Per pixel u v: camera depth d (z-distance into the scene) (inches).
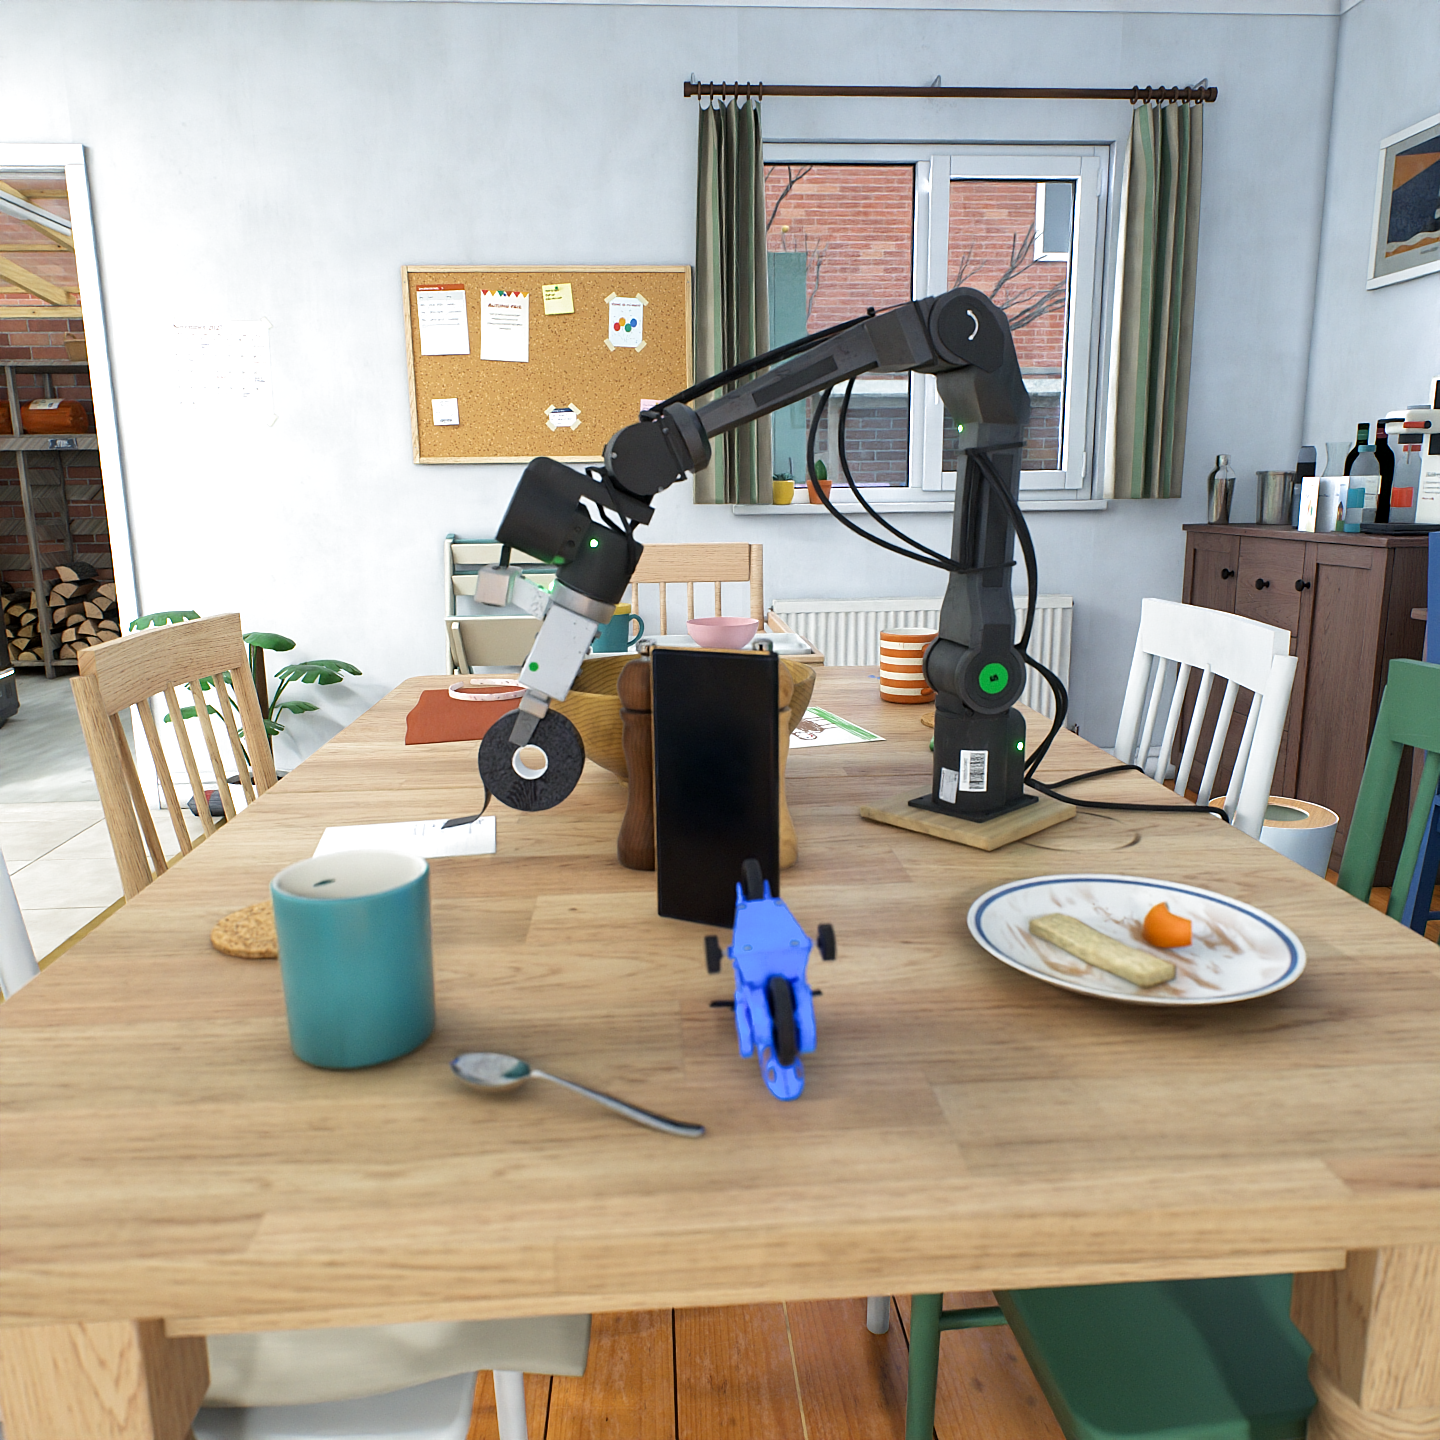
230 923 29.90
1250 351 143.90
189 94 129.82
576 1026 24.46
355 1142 20.22
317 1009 22.35
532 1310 22.36
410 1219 18.07
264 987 26.56
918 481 146.04
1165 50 135.90
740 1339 54.37
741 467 139.91
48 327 249.62
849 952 28.14
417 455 139.01
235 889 33.10
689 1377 52.08
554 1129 20.55
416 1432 27.85
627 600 145.04
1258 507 139.75
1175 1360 29.84
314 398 137.48
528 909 31.26
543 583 139.83
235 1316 21.94
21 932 39.45
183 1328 21.92
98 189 131.19
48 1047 23.81
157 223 132.35
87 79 128.80
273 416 137.54
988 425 35.59
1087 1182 18.82
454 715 57.83
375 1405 28.68
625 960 27.83
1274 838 91.27
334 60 130.10
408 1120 20.90
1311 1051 23.02
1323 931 29.09
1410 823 40.44
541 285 136.21
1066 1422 28.83
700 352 135.40
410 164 132.88
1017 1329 34.28
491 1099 21.59
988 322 34.24
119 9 127.59
